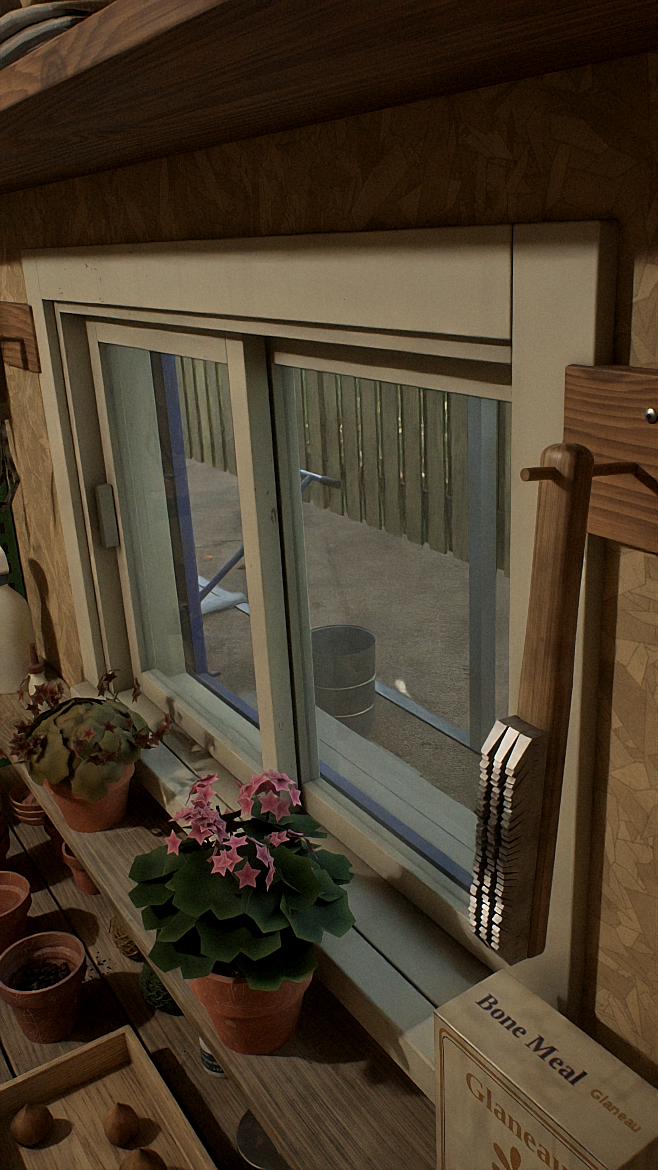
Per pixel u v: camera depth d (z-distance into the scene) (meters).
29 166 0.902
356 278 0.668
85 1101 1.081
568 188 0.515
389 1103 0.834
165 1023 1.197
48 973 1.206
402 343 0.668
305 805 1.123
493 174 0.559
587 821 0.611
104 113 0.562
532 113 0.524
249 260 0.786
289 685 1.071
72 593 1.461
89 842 1.223
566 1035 0.597
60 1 0.524
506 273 0.546
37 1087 1.076
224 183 0.823
